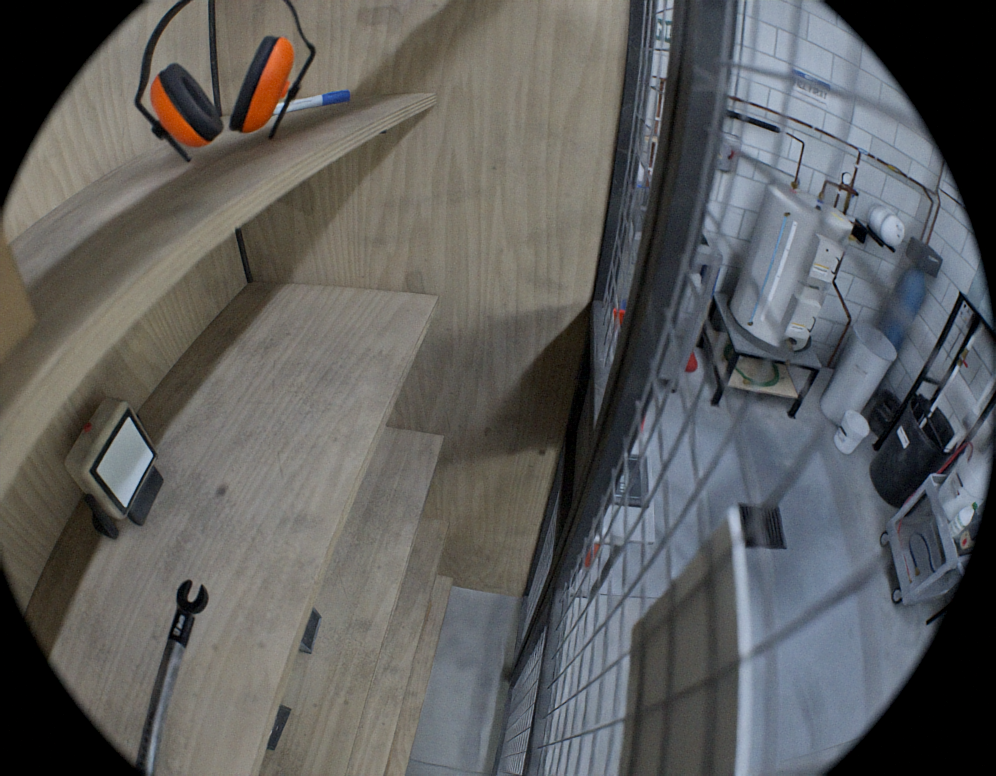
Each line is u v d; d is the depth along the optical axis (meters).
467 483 1.186
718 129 0.242
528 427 1.007
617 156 0.591
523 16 0.475
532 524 1.268
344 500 0.507
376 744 0.837
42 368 0.122
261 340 0.719
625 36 0.468
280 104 0.497
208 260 0.717
